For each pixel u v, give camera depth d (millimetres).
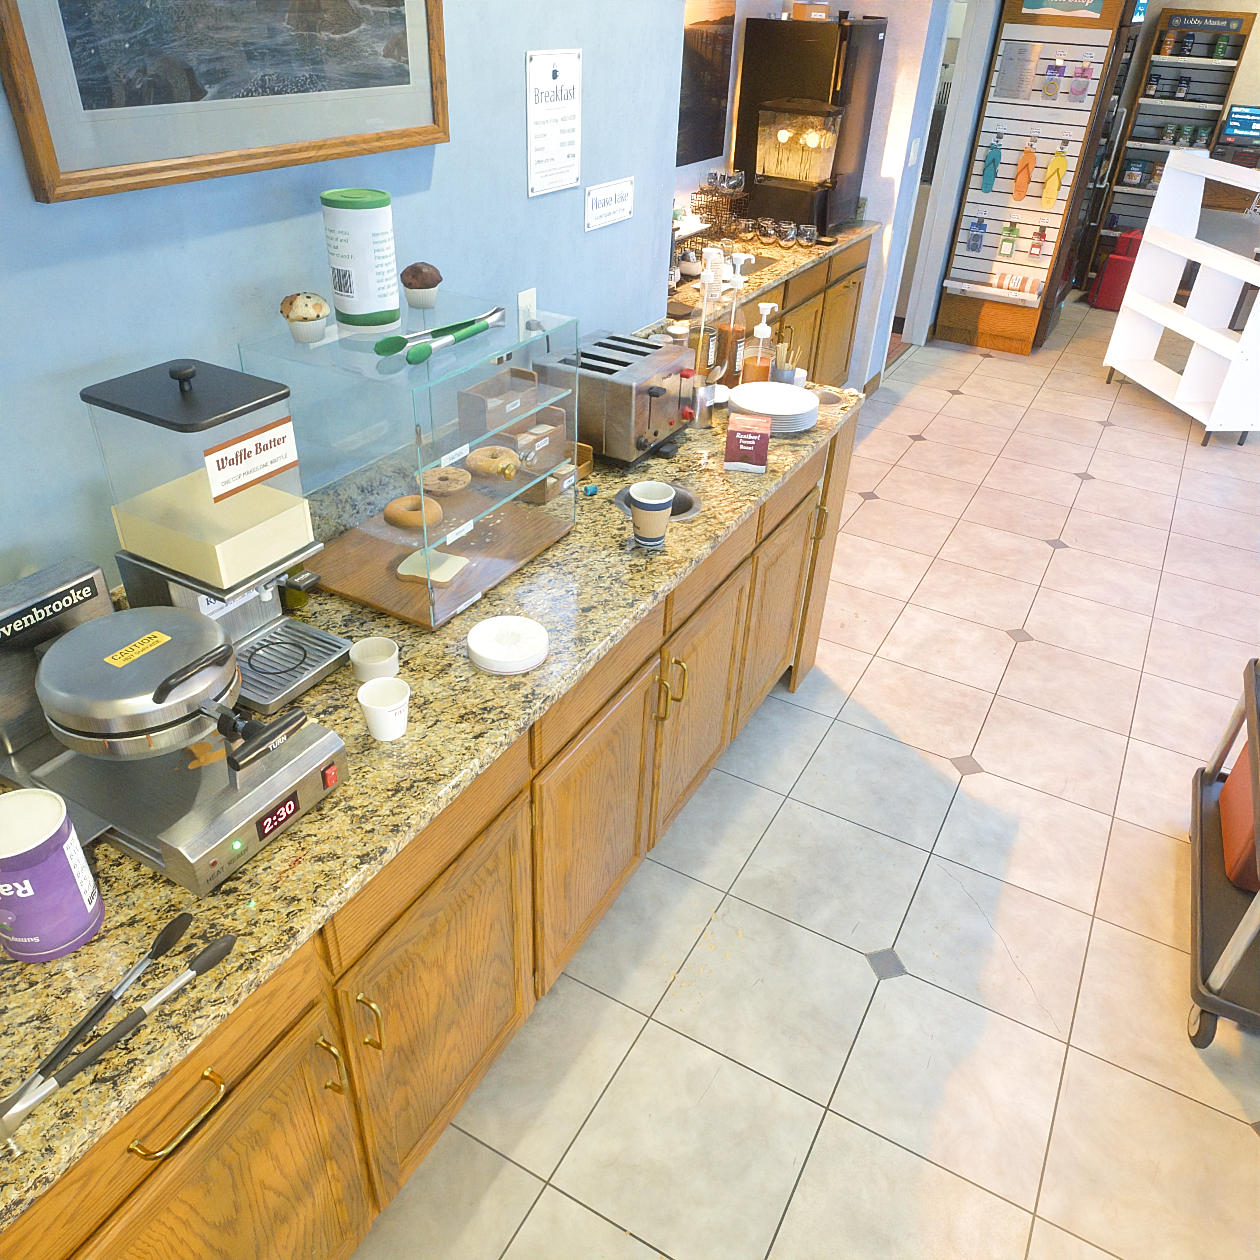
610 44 2270
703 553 1955
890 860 2511
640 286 2746
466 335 1585
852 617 3480
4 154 1212
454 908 1523
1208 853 2364
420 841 1361
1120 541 4069
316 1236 1442
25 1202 894
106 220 1350
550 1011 2100
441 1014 1586
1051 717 3044
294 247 1647
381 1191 1596
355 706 1485
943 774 2798
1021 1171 1858
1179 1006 2182
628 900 2363
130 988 1062
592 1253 1705
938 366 5891
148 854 1175
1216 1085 2025
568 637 1666
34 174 1232
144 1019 1032
